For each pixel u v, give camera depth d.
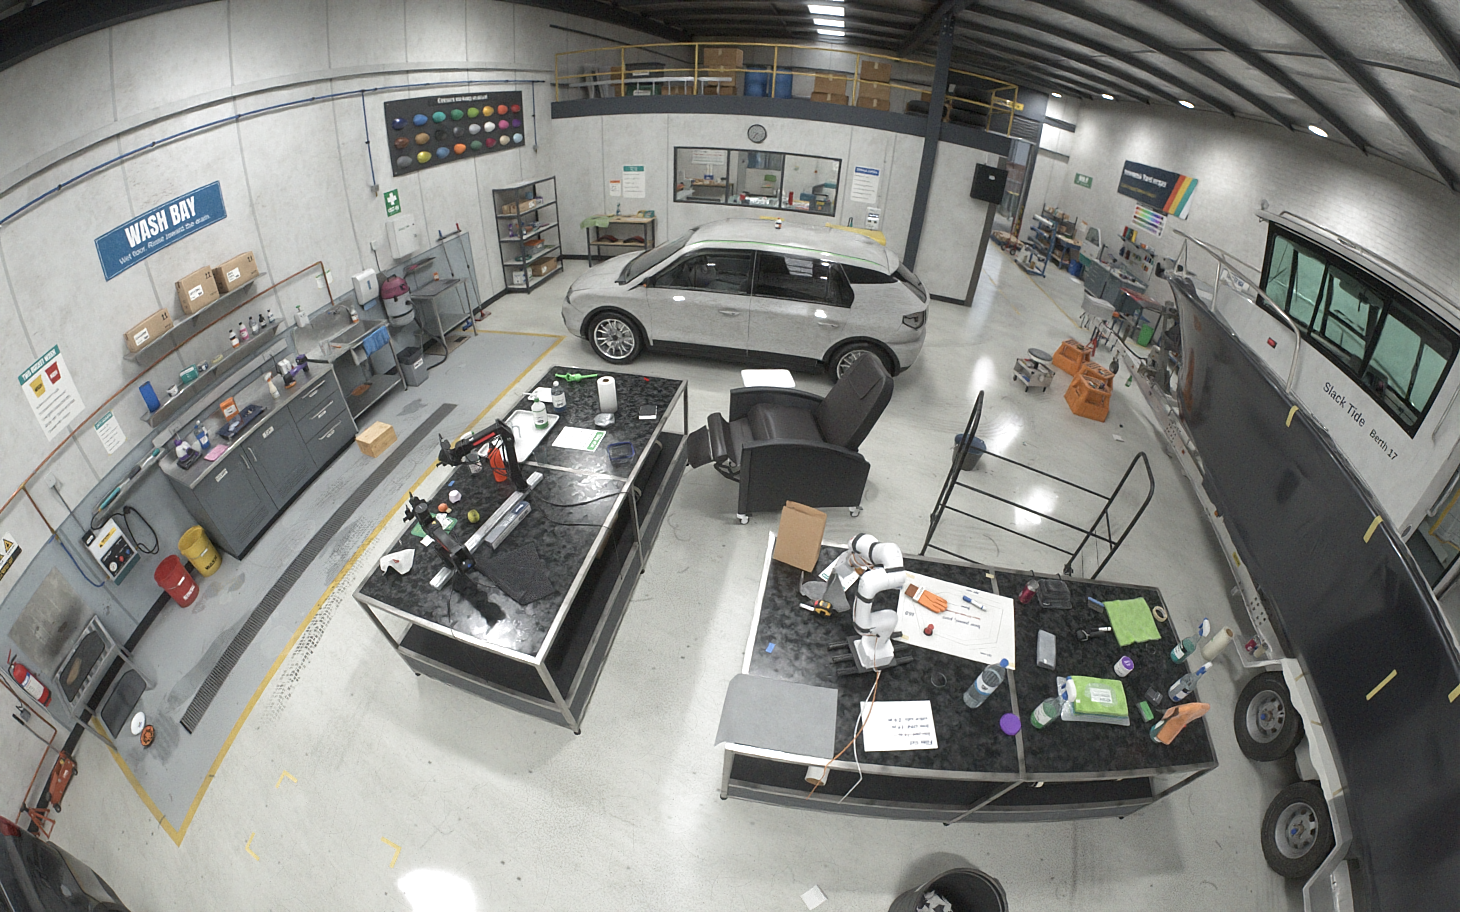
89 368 1.512
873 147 6.679
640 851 1.961
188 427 2.591
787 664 1.968
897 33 9.085
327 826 1.691
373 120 3.707
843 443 3.422
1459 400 0.759
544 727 2.410
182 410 2.504
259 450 2.991
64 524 1.373
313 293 3.754
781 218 7.716
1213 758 1.467
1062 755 1.613
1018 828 2.023
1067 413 5.406
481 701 2.470
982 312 7.885
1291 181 3.897
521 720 2.422
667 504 3.707
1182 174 6.785
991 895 1.489
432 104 4.427
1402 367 2.415
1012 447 4.728
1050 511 3.999
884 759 1.655
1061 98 10.837
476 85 5.037
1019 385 5.836
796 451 3.324
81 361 1.425
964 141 6.280
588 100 6.790
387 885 1.562
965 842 1.999
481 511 2.515
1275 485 2.297
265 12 1.808
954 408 5.225
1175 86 4.974
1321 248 1.802
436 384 5.083
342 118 3.301
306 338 3.799
